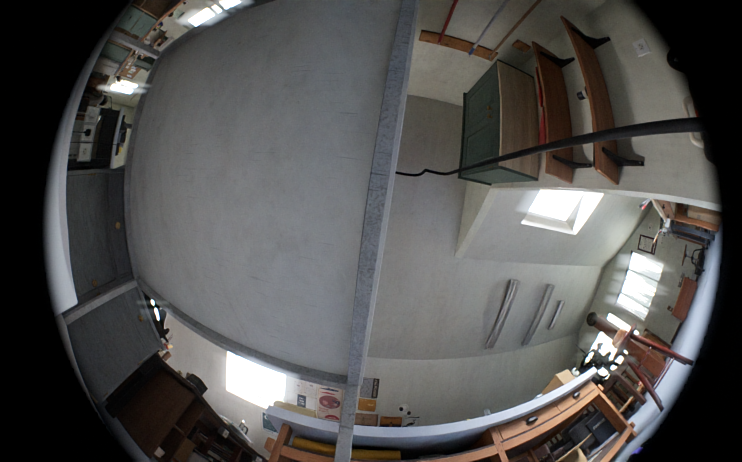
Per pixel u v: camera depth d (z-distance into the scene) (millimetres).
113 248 251
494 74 868
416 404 2197
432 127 1971
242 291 363
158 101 255
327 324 373
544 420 447
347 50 275
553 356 2447
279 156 314
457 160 2036
